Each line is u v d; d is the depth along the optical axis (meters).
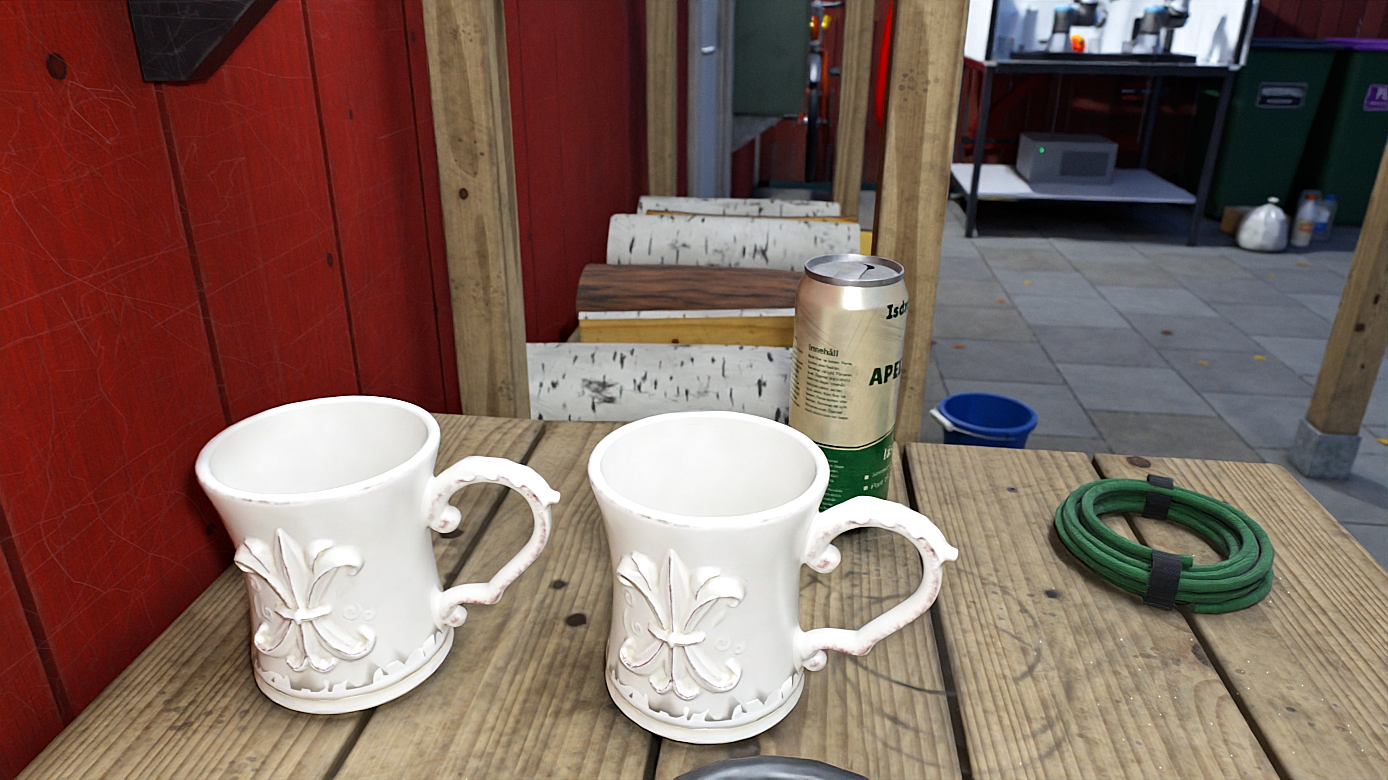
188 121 0.444
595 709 0.377
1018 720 0.371
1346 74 4.756
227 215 0.479
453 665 0.402
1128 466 0.574
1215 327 3.466
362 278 0.634
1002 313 3.615
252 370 0.509
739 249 1.146
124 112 0.401
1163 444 2.548
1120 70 4.314
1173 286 3.966
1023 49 4.833
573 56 1.172
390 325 0.682
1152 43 4.301
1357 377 2.255
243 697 0.383
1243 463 0.578
